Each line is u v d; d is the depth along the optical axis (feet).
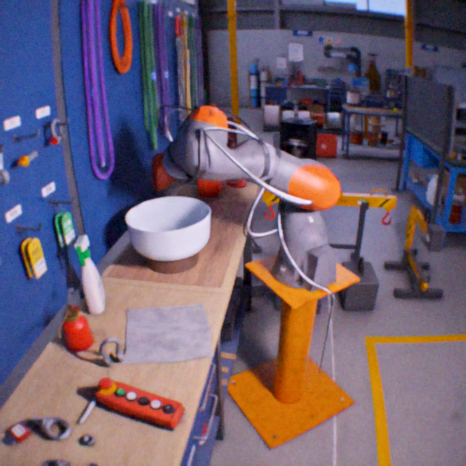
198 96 8.606
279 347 5.303
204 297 3.901
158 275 4.302
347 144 18.191
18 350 2.844
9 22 2.373
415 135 12.143
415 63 30.622
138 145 5.393
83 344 3.142
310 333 5.063
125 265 4.520
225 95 36.085
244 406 5.656
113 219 4.748
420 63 30.483
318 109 27.801
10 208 2.772
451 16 27.815
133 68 4.941
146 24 4.852
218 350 4.254
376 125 23.021
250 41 33.250
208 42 34.007
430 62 30.150
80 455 2.143
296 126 10.765
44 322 3.272
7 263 2.752
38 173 3.130
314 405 5.545
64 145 3.545
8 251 2.765
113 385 2.649
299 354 5.140
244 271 7.638
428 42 29.823
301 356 5.171
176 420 2.391
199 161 3.453
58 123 3.105
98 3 3.455
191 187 6.947
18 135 2.786
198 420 3.477
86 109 3.856
